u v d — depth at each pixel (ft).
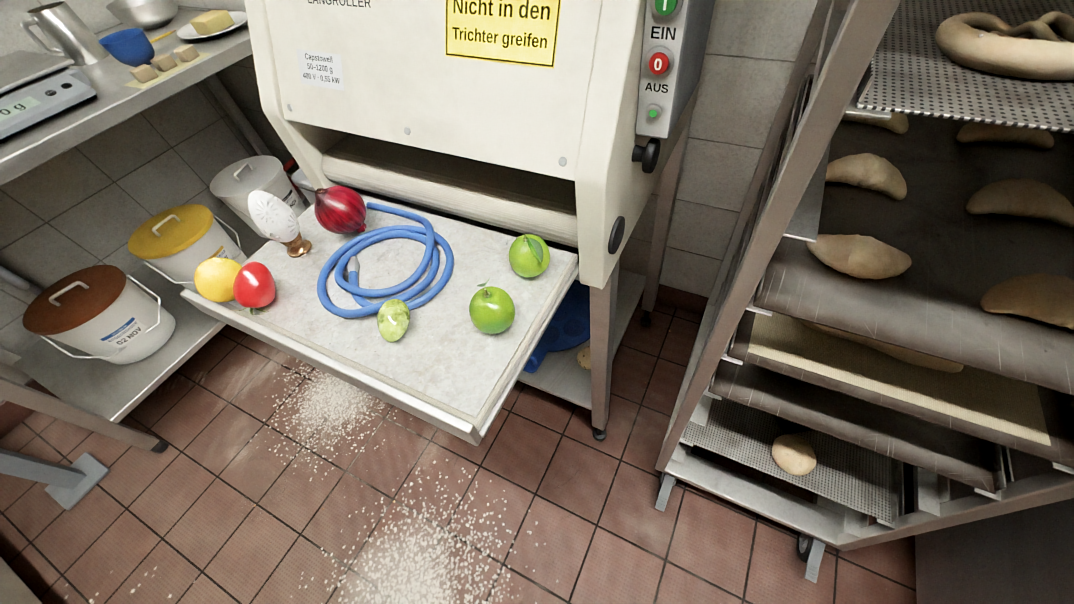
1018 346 1.438
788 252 1.797
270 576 3.795
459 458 4.293
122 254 5.468
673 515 3.789
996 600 2.409
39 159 3.121
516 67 1.533
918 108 0.960
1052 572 2.157
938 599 2.822
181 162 5.743
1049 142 2.014
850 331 1.535
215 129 5.989
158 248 4.474
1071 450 1.589
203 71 3.858
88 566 3.989
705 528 3.702
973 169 2.010
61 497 4.395
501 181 2.078
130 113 3.496
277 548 3.930
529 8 1.433
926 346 1.470
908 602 3.263
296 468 4.391
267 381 5.098
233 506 4.208
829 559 3.480
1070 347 1.418
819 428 2.122
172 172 5.686
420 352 1.712
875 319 1.555
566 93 1.491
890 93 1.010
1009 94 0.961
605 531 3.761
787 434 2.908
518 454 4.262
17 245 4.622
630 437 4.262
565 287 1.934
